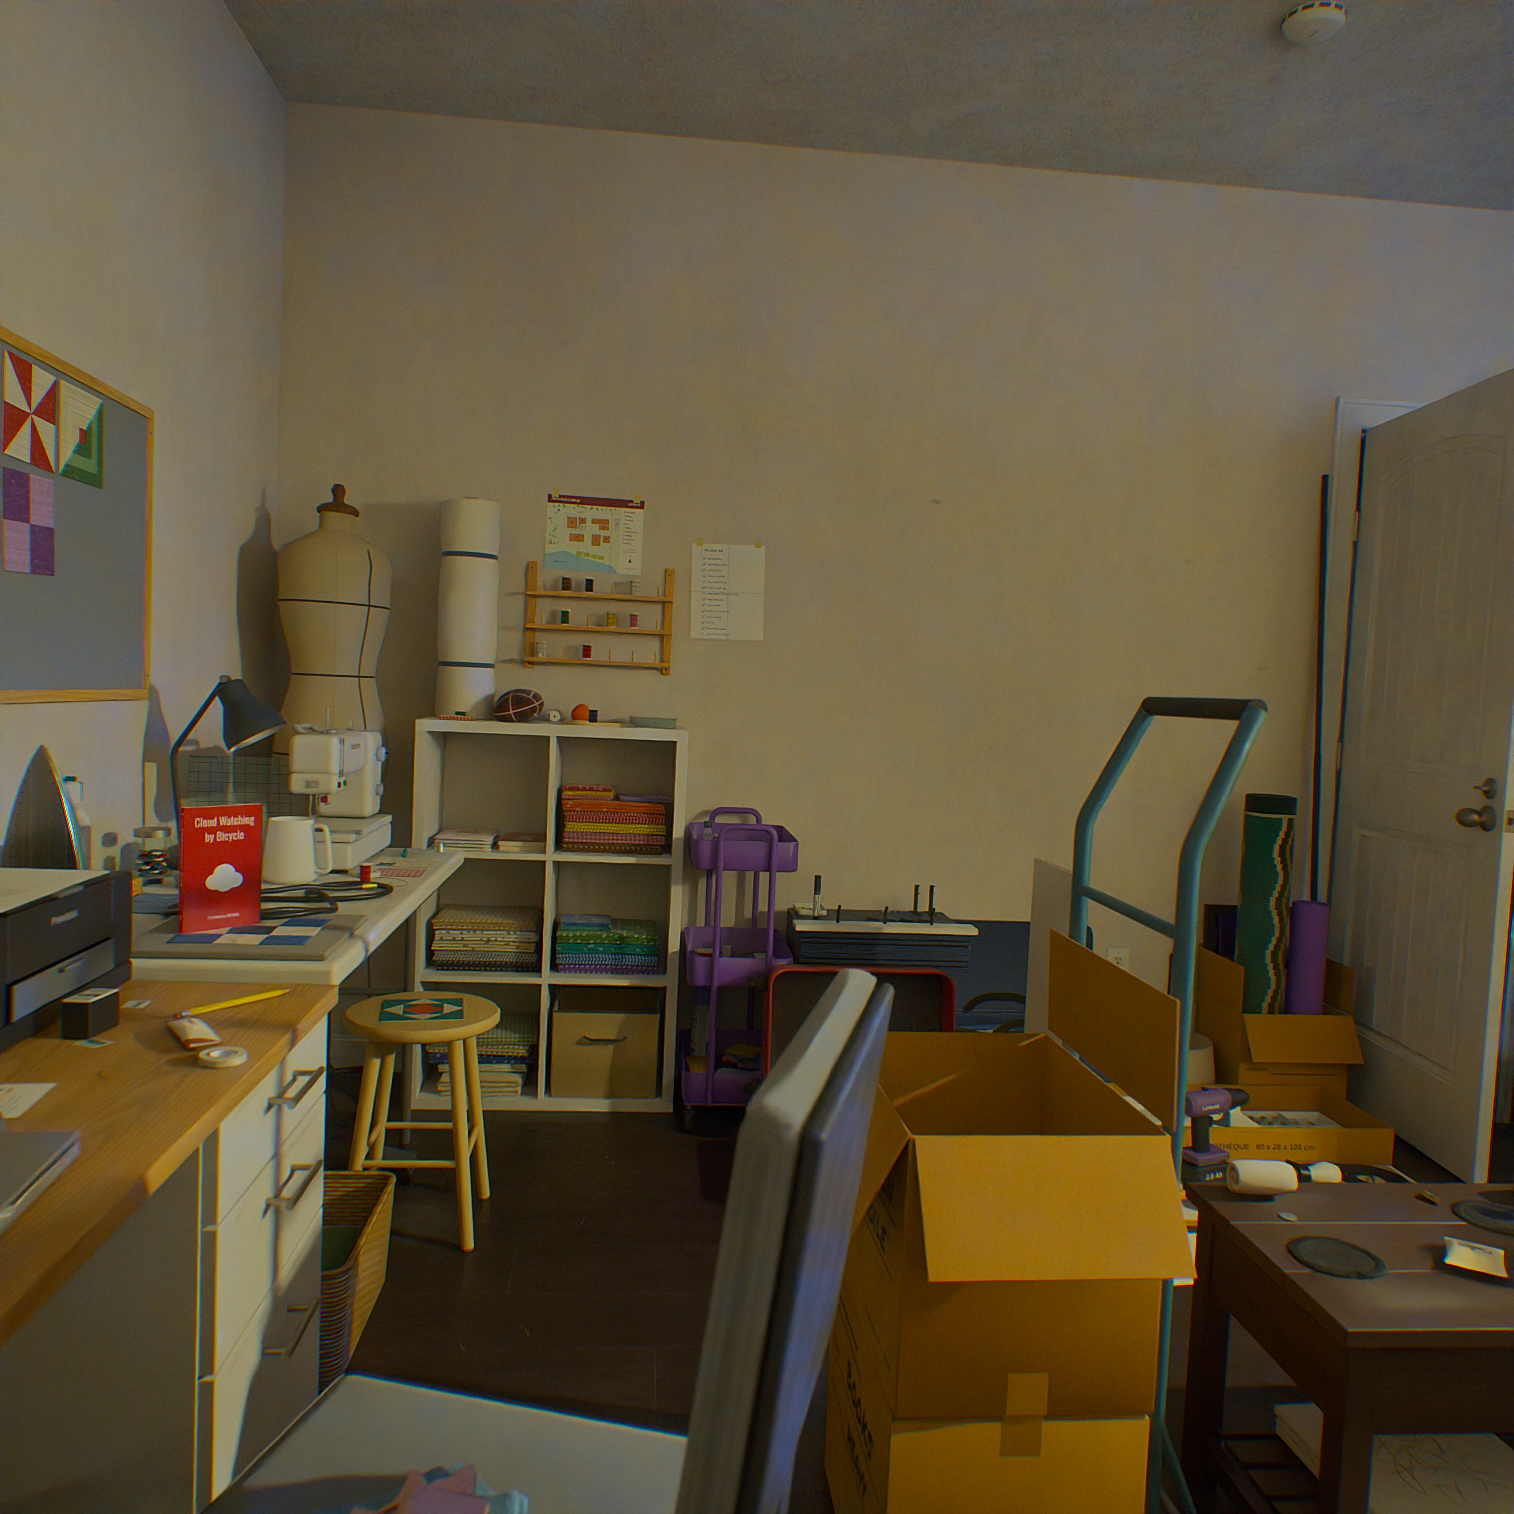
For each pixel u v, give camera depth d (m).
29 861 1.763
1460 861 3.073
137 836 2.335
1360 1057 3.381
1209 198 3.561
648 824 3.268
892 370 3.505
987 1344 1.365
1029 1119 1.782
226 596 2.992
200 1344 1.222
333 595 3.019
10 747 2.000
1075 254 3.534
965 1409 1.368
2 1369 1.203
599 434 3.438
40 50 2.008
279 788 2.845
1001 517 3.563
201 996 1.535
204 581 2.841
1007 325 3.528
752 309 3.456
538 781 3.460
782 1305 0.698
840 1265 1.014
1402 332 3.644
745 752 3.536
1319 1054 3.372
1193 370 3.590
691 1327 2.169
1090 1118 1.598
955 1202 1.305
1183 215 3.557
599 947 3.269
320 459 3.370
